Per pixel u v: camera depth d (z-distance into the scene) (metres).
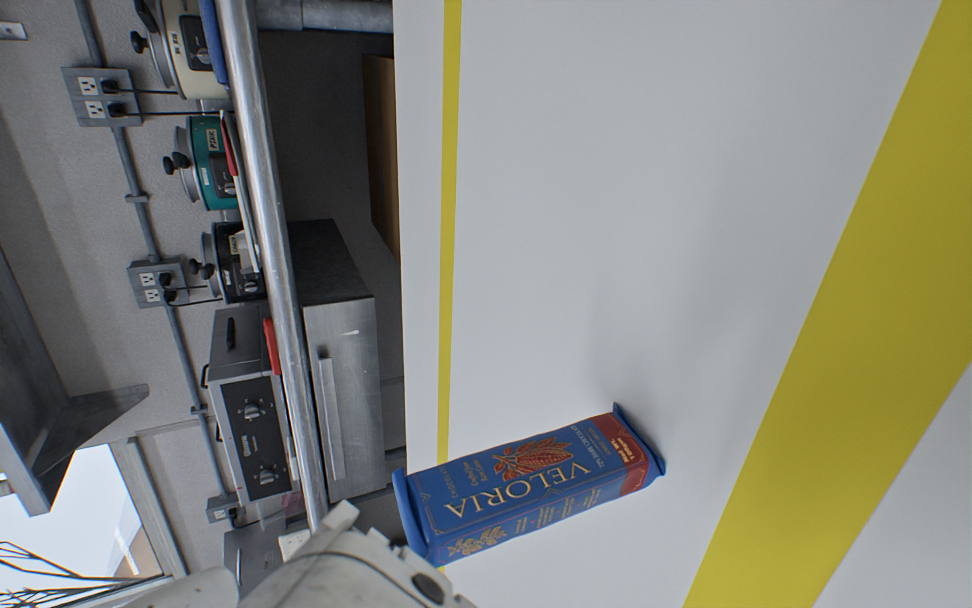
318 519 1.036
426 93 0.433
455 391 0.485
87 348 1.280
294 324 0.812
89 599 1.764
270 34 1.131
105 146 1.103
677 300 0.191
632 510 0.239
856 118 0.124
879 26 0.117
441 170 0.426
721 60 0.157
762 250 0.154
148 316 1.305
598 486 0.199
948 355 0.114
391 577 0.065
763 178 0.150
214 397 1.009
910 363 0.121
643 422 0.221
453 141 0.389
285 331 0.811
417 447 0.700
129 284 1.251
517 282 0.320
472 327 0.412
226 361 1.054
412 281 0.582
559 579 0.327
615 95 0.206
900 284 0.121
